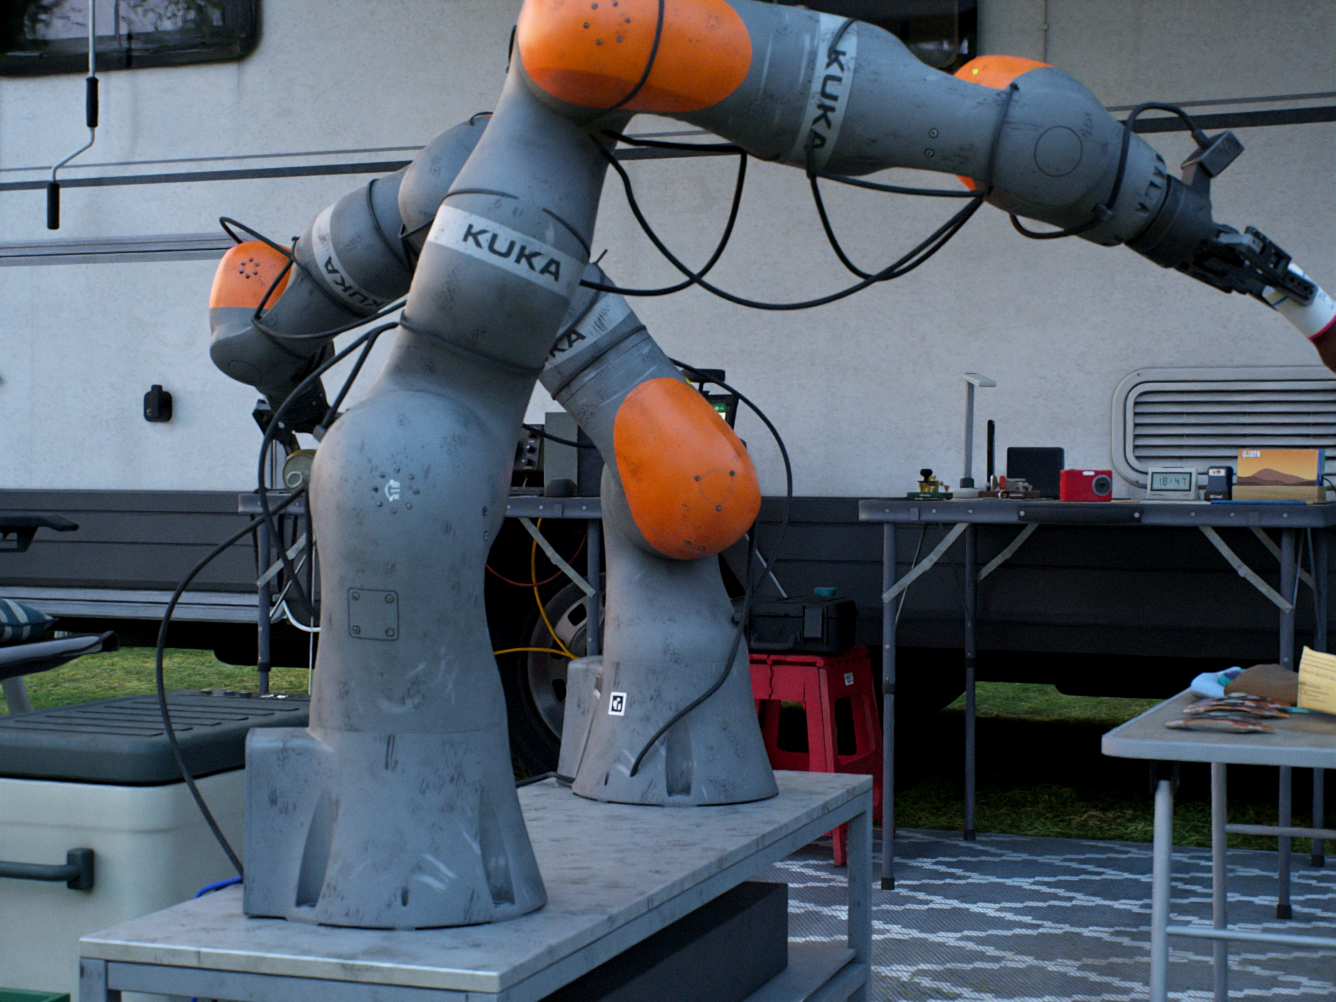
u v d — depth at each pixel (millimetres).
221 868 2628
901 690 6772
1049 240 4538
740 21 1896
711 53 1878
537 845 2269
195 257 5274
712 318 4808
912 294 4645
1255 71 4385
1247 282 2088
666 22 1858
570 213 1918
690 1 1874
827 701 4260
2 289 5481
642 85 1868
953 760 5685
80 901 2539
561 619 5048
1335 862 4308
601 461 4176
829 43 1927
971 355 4600
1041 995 3204
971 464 4492
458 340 1935
